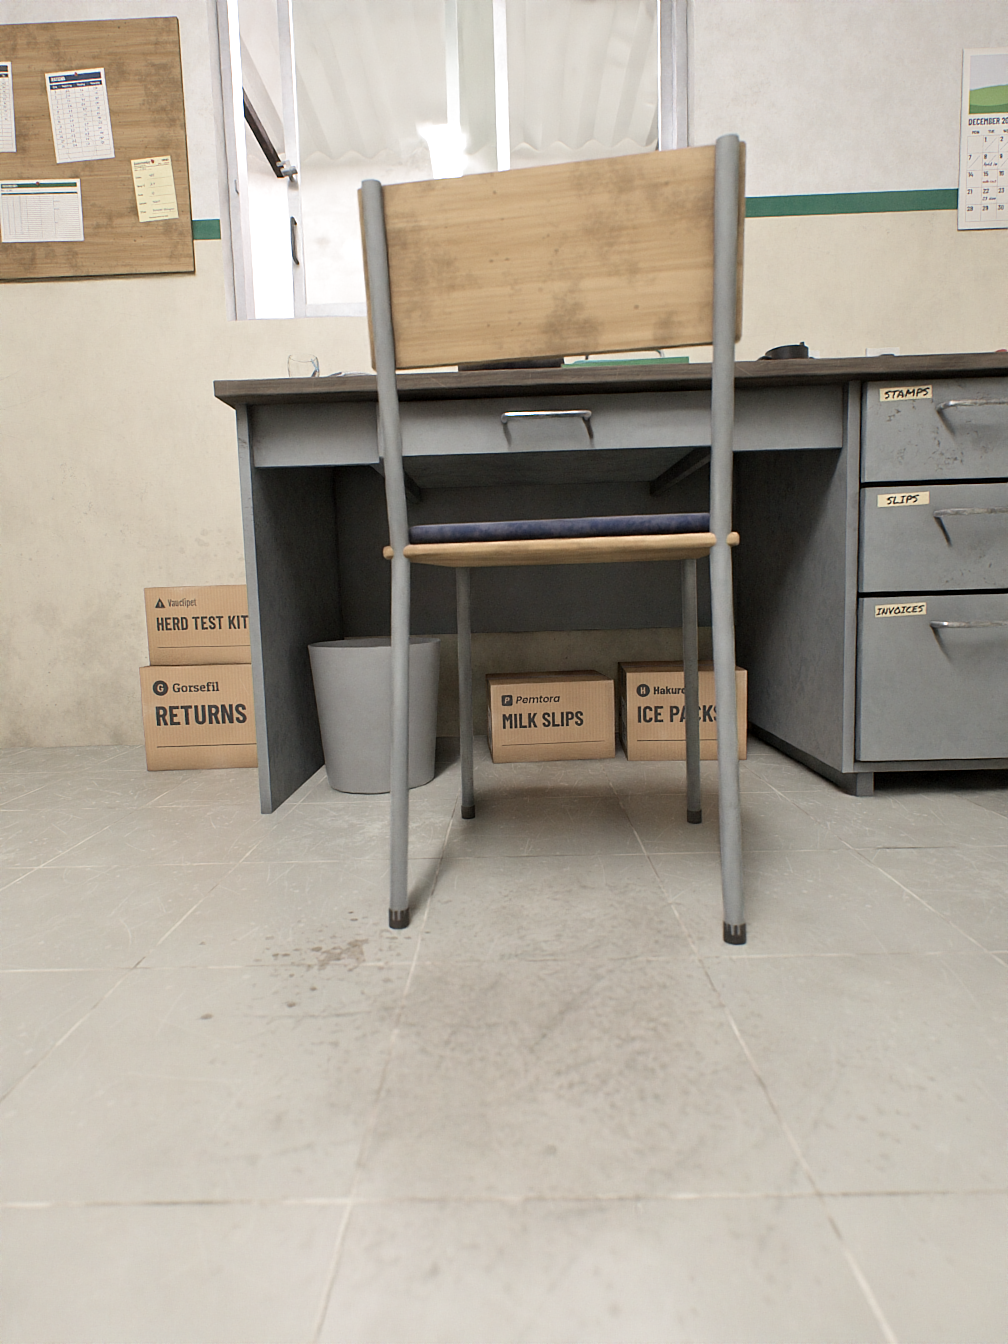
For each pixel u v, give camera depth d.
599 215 0.741
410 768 1.434
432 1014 0.672
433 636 1.936
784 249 1.824
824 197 1.810
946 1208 0.450
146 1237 0.446
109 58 1.795
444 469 1.465
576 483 1.839
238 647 1.652
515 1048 0.619
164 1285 0.415
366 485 1.849
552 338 0.775
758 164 1.805
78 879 1.026
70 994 0.726
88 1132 0.536
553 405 1.232
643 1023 0.649
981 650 1.239
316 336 1.865
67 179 1.825
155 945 0.823
